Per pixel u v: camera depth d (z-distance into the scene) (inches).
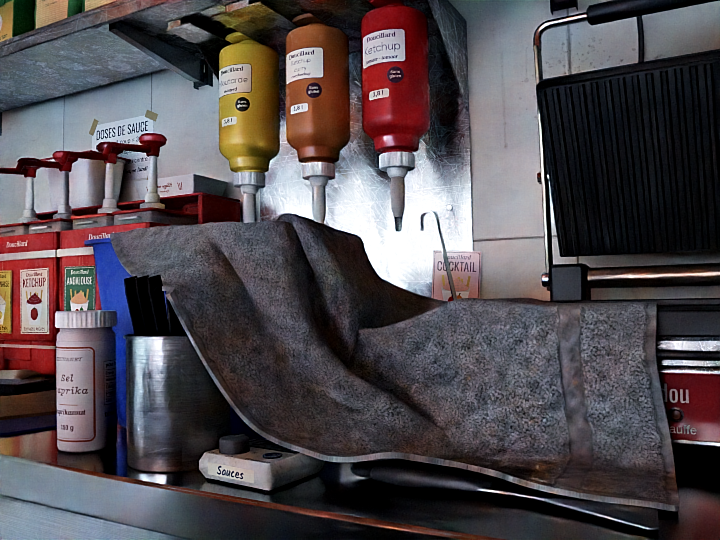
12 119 68.59
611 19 33.34
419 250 45.71
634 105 30.50
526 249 42.43
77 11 49.08
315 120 41.56
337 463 22.34
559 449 21.57
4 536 24.92
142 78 59.44
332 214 49.12
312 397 23.42
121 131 60.39
